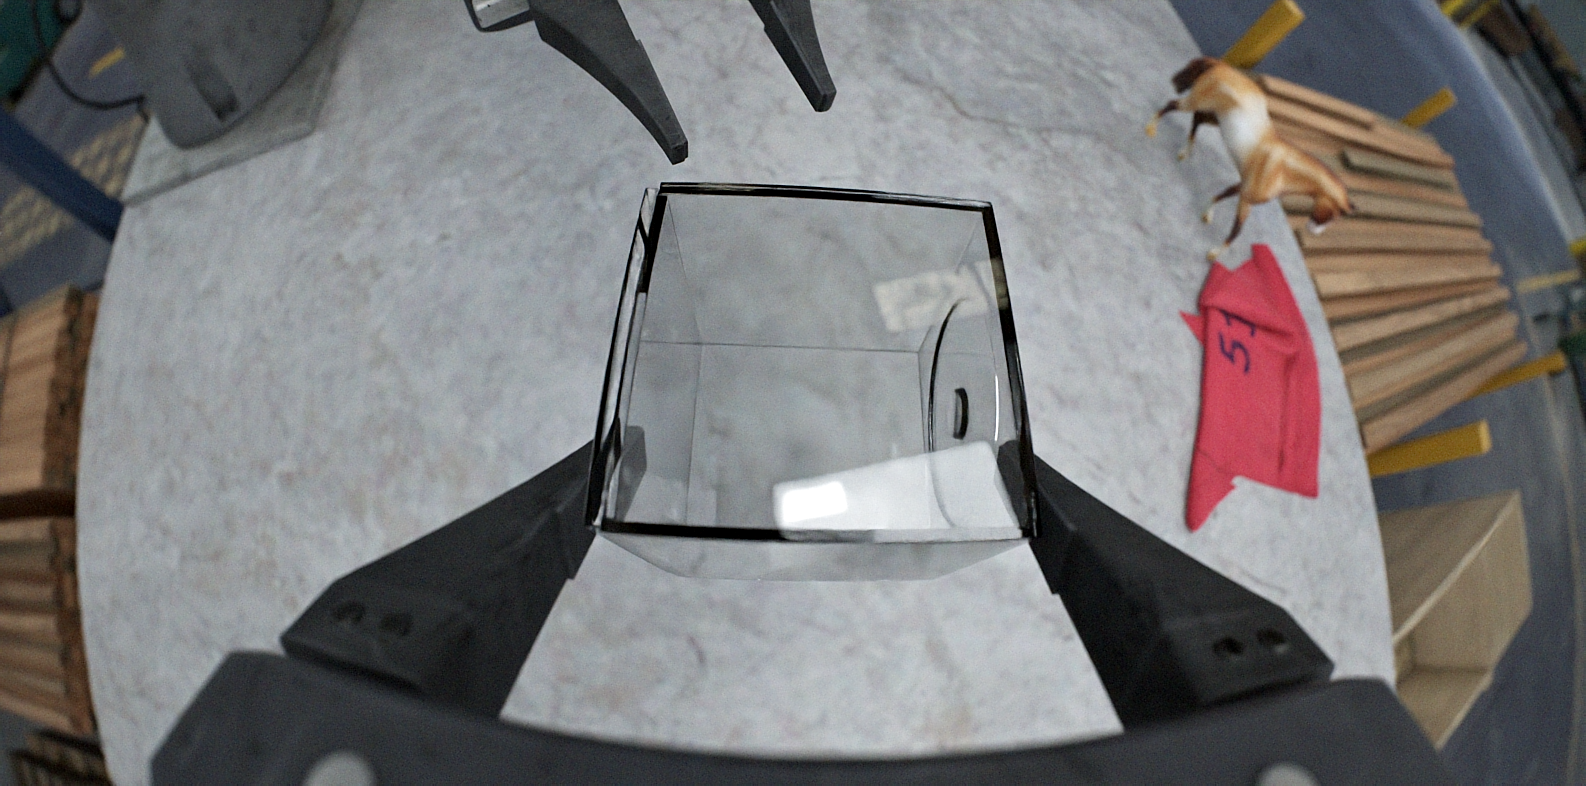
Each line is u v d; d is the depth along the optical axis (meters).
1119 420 0.411
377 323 0.320
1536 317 2.576
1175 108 0.466
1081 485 0.390
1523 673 1.634
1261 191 0.397
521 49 0.400
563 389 0.338
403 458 0.302
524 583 0.068
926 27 0.489
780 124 0.423
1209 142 0.537
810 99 0.154
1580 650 1.923
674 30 0.433
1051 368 0.410
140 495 0.229
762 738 0.304
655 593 0.317
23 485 0.336
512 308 0.344
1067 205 0.458
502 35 0.401
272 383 0.288
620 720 0.290
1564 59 5.818
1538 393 2.353
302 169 0.332
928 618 0.344
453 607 0.053
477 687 0.053
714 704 0.305
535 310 0.347
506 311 0.343
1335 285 0.657
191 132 0.278
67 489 0.429
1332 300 0.674
